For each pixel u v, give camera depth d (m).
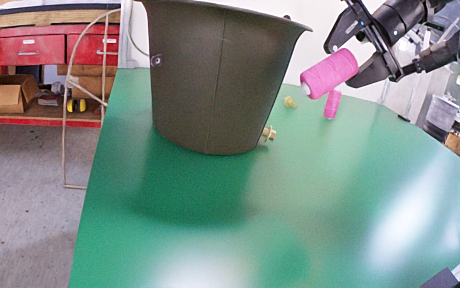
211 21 0.311
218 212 0.311
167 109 0.427
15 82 1.748
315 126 0.602
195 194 0.340
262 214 0.310
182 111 0.406
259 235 0.277
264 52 0.328
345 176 0.398
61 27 1.311
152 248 0.255
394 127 0.722
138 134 0.474
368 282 0.196
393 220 0.284
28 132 1.955
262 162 0.424
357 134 0.594
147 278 0.222
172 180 0.363
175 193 0.339
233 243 0.266
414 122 1.602
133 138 0.460
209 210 0.314
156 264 0.237
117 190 0.333
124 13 0.815
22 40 1.322
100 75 1.858
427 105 1.500
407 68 0.420
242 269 0.234
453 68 3.257
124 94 0.658
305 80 0.297
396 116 0.888
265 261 0.242
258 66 0.340
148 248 0.255
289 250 0.254
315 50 0.929
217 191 0.348
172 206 0.316
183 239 0.269
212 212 0.311
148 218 0.294
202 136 0.413
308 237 0.271
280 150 0.467
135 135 0.470
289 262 0.239
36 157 1.664
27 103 1.663
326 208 0.319
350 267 0.221
